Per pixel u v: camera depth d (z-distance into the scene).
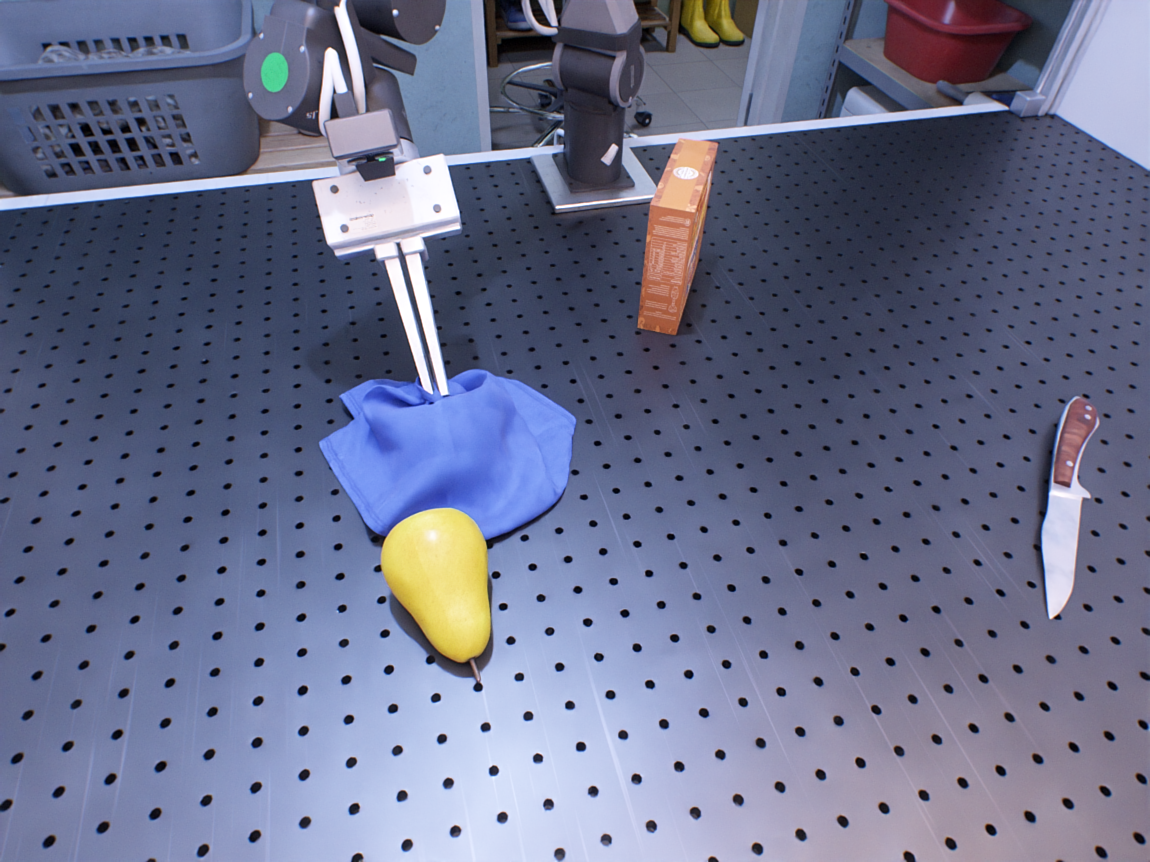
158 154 1.569
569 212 0.838
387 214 0.526
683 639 0.475
